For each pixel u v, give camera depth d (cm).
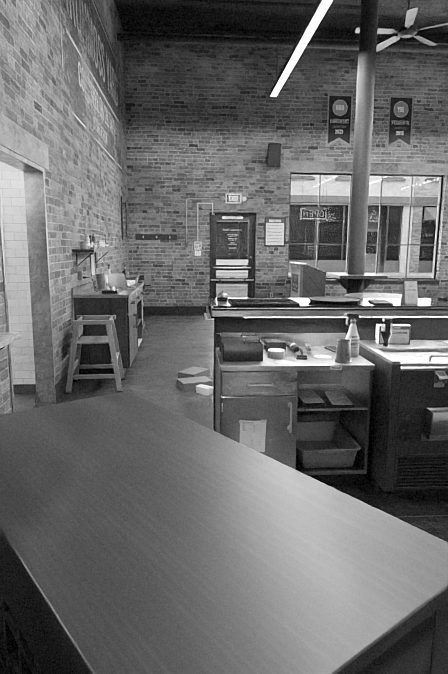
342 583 82.1
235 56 1029.4
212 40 920.1
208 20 955.3
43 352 467.7
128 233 1068.1
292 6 886.0
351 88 1055.5
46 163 451.8
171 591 79.9
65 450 134.3
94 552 89.8
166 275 1095.1
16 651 125.5
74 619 73.7
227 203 1077.3
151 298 1101.4
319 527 98.4
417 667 87.3
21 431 147.7
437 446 287.4
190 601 77.7
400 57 1051.6
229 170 1066.8
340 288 1126.3
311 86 1049.4
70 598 78.1
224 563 87.0
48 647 87.3
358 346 312.7
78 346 540.2
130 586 81.0
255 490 113.1
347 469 308.5
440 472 292.5
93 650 68.1
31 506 105.4
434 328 352.1
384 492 302.7
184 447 136.9
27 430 148.5
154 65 1021.9
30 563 86.6
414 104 1069.7
